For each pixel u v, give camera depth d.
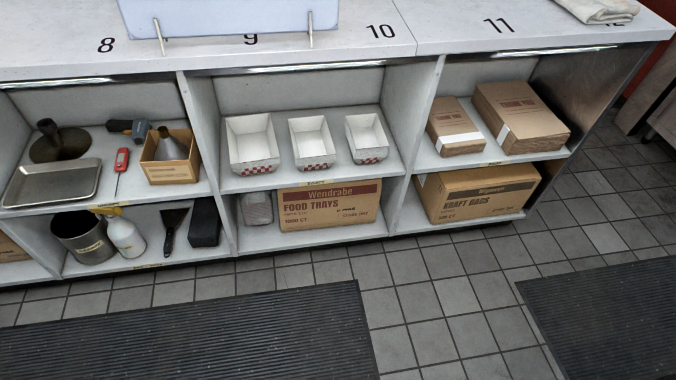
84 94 1.224
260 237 1.489
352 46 0.847
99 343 1.337
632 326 1.462
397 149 1.309
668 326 1.468
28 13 0.878
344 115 1.412
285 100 1.379
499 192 1.476
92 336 1.353
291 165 1.240
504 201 1.533
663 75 1.936
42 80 0.782
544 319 1.464
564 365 1.358
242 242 1.471
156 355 1.321
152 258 1.411
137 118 1.327
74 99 1.231
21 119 1.236
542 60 1.424
